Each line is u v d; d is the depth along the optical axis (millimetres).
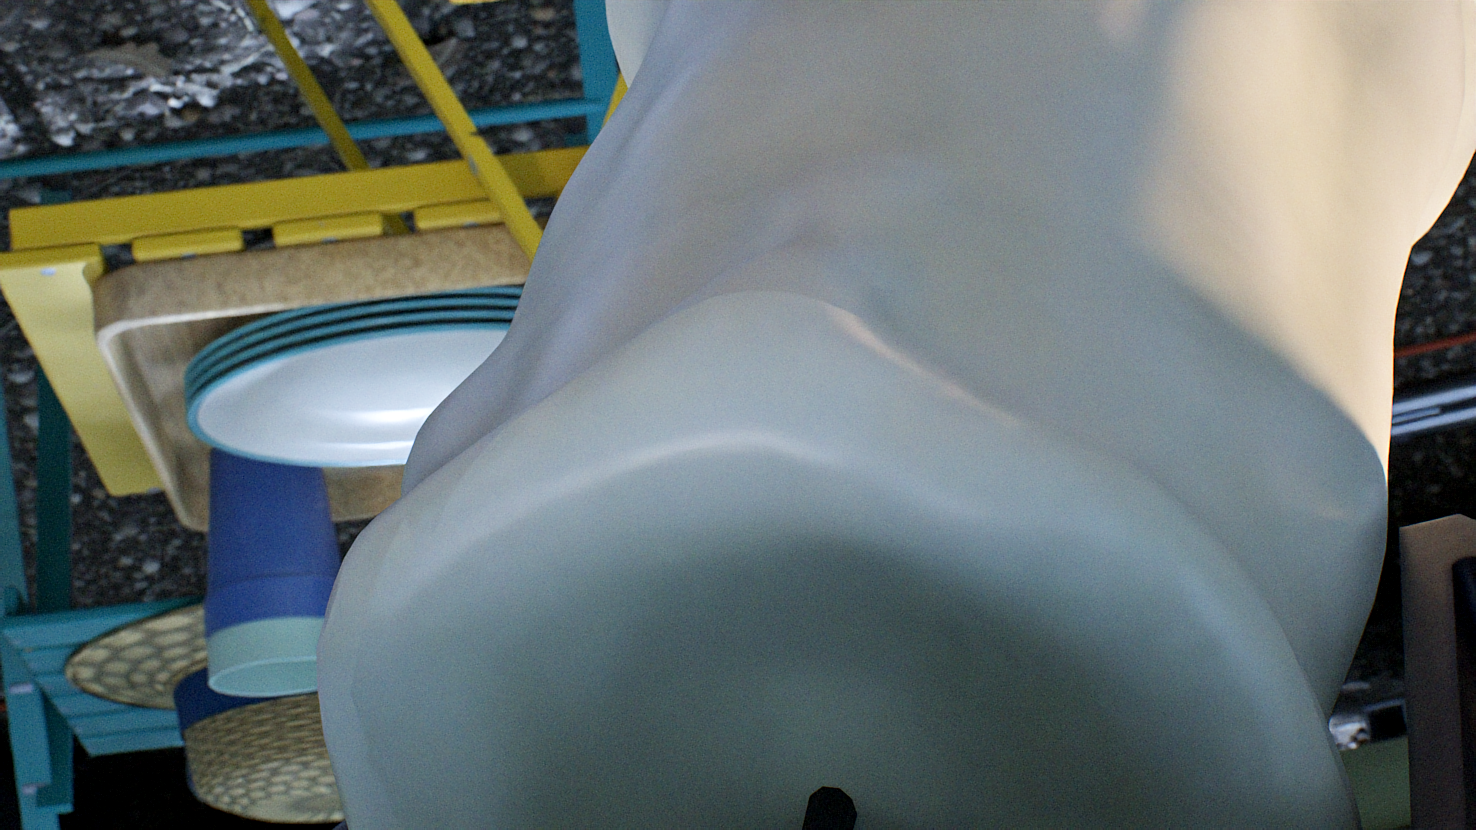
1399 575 4631
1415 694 167
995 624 158
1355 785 3730
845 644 166
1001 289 169
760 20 198
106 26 2652
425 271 1707
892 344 157
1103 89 191
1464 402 3816
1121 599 154
